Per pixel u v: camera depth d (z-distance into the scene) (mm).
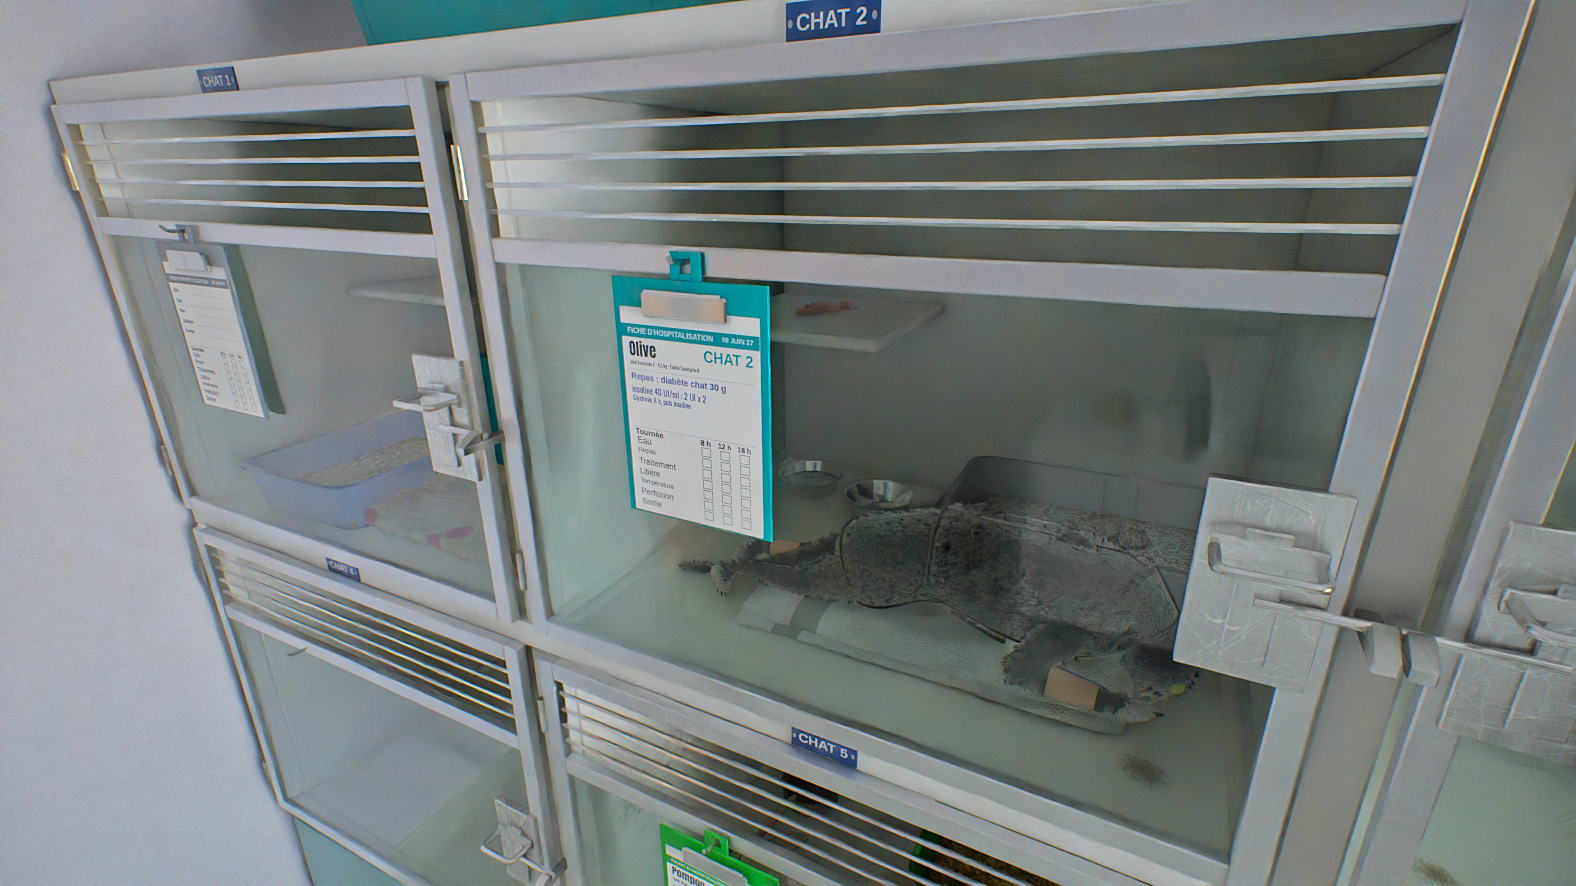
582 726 1010
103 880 1290
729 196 1130
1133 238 1051
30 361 1103
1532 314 885
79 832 1249
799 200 1270
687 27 586
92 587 1208
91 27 1109
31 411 1112
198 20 1218
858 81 711
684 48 593
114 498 1214
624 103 896
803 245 1293
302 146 1329
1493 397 427
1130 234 1051
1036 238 1110
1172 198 1014
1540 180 392
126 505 1229
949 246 1174
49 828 1213
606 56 629
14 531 1117
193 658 1353
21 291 1084
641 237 962
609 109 876
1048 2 467
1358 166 700
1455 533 985
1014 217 1116
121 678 1262
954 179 1139
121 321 1187
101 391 1179
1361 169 684
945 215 1163
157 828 1348
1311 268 846
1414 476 455
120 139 1111
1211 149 977
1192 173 995
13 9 1039
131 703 1281
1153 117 996
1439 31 505
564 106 814
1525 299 408
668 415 687
